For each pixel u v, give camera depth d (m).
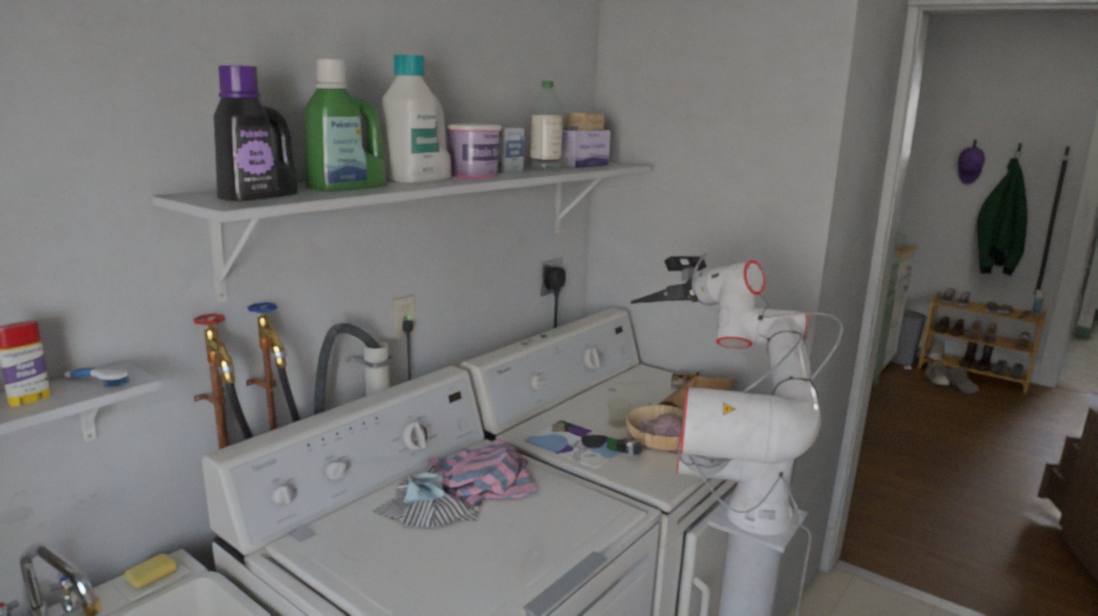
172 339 1.431
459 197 1.993
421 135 1.599
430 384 1.771
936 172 5.030
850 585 2.751
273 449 1.437
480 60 1.948
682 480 1.701
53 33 1.157
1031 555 2.945
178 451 1.487
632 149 2.351
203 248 1.445
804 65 1.957
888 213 2.416
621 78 2.321
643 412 1.986
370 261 1.793
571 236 2.449
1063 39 4.395
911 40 2.259
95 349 1.316
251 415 1.611
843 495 2.744
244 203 1.277
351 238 1.733
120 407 1.374
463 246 2.045
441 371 1.853
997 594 2.699
